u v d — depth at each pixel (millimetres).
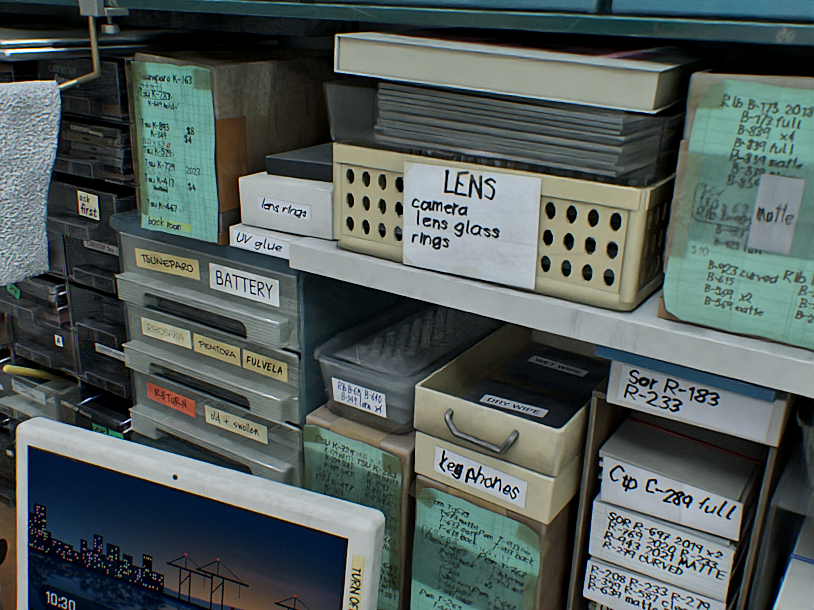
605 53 485
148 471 589
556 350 679
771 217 413
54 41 638
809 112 392
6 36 649
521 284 492
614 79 428
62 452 618
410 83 517
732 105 410
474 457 552
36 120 583
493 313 503
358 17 461
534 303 486
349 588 540
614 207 449
